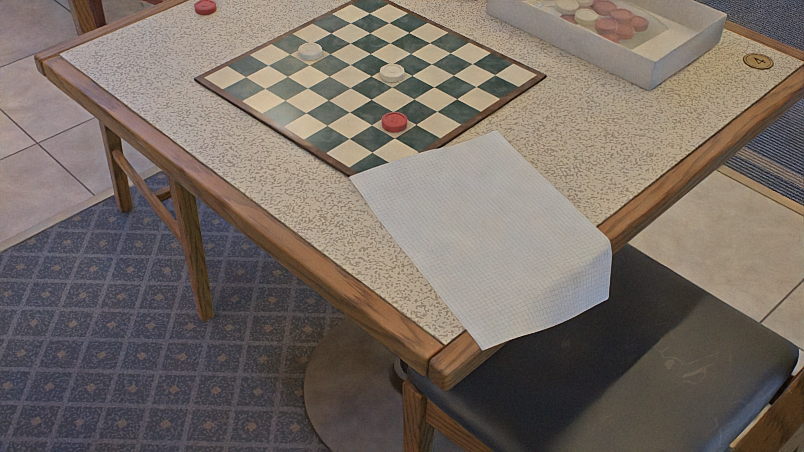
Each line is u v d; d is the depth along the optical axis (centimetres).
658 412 117.8
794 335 191.9
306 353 187.0
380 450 167.3
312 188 109.0
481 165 112.4
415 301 95.7
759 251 210.5
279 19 137.9
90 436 171.7
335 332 188.6
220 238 211.9
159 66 128.1
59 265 204.9
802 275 205.0
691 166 112.7
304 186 109.2
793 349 127.2
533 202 107.4
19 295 198.1
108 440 171.1
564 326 128.7
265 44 131.6
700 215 219.5
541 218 105.3
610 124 119.1
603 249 102.0
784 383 128.4
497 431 116.7
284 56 129.3
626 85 125.8
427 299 95.9
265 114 119.0
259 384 181.1
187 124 118.1
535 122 119.2
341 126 117.2
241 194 108.0
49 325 191.8
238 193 108.1
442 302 95.6
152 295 198.5
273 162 112.5
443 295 96.3
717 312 131.0
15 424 173.5
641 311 130.7
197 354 186.5
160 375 182.5
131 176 196.8
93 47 131.6
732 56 131.6
